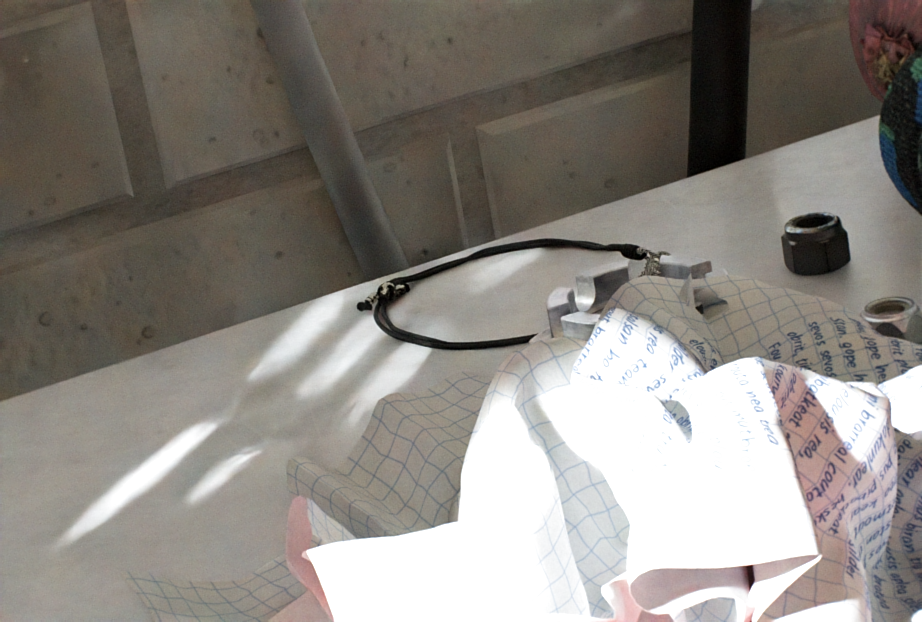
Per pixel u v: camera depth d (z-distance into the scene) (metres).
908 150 0.600
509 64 0.886
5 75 0.809
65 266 0.831
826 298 0.603
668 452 0.419
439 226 0.888
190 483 0.565
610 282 0.593
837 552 0.433
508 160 0.894
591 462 0.455
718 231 0.661
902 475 0.459
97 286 0.838
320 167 0.773
